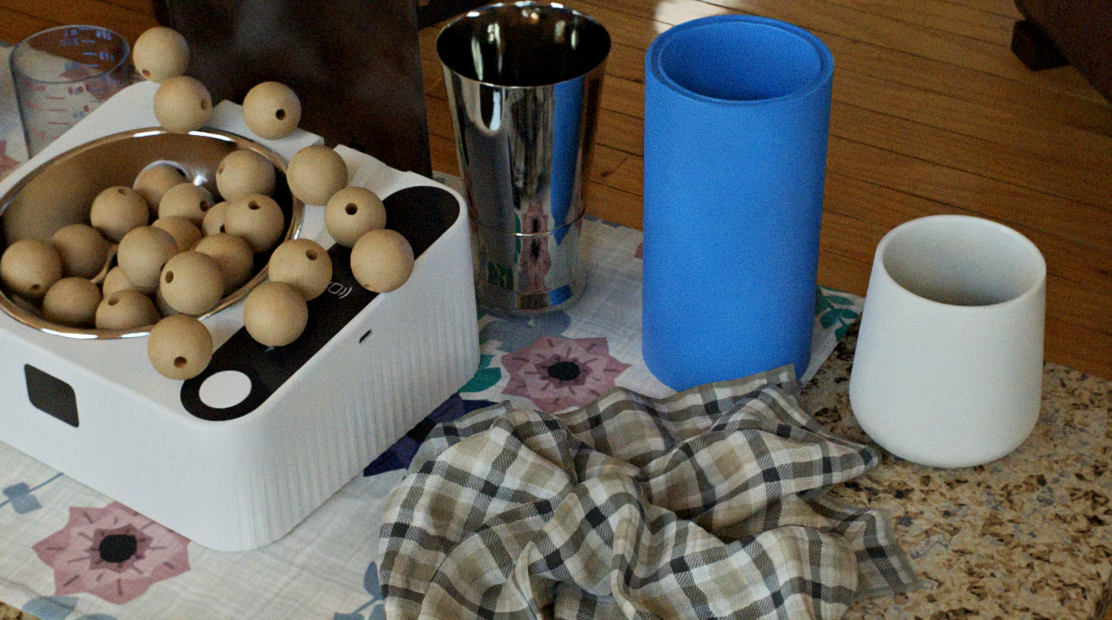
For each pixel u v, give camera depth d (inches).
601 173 118.26
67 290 42.63
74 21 132.71
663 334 43.82
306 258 40.56
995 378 40.84
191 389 39.80
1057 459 42.65
